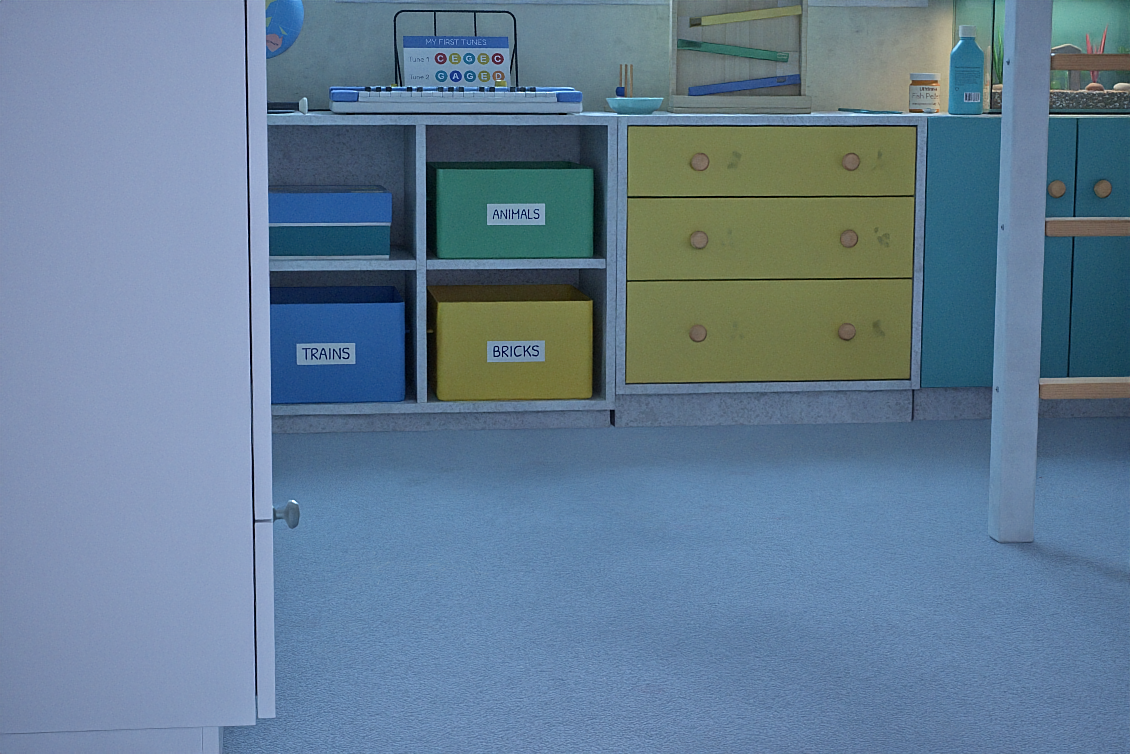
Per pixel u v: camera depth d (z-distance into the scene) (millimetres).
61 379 2026
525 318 4173
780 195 4188
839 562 3102
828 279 4230
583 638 2687
